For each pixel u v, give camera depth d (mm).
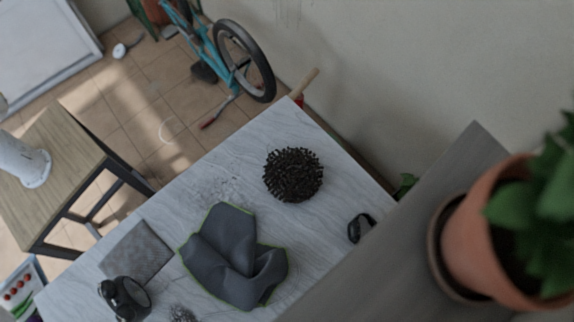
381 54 971
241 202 723
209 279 644
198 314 626
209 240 685
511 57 600
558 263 143
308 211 715
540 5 465
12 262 1338
